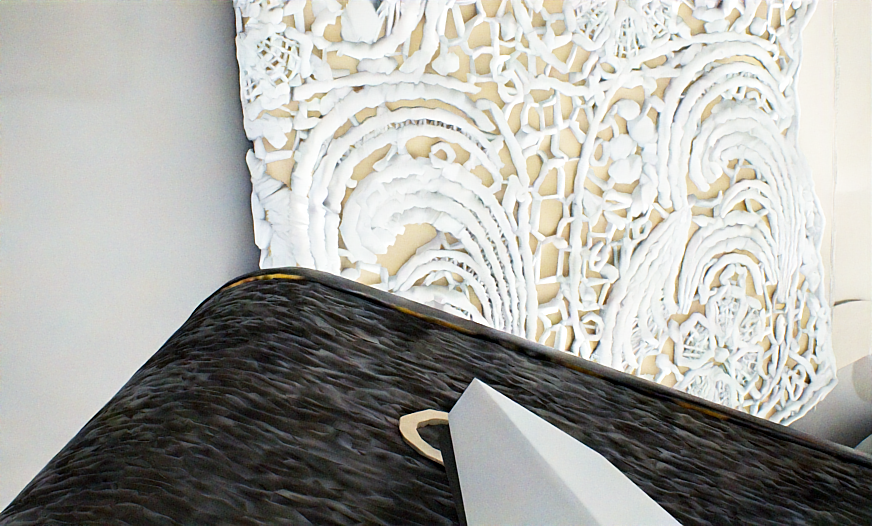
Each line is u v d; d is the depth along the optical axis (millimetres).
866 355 282
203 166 179
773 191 235
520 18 192
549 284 207
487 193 194
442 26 185
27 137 163
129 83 170
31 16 160
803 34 237
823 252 254
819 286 252
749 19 223
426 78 185
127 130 171
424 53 184
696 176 221
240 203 183
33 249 166
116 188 172
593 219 209
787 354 249
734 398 239
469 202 193
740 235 232
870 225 269
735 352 237
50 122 165
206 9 175
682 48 215
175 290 180
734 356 236
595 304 212
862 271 270
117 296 174
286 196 177
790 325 248
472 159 192
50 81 164
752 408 244
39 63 162
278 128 174
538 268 204
